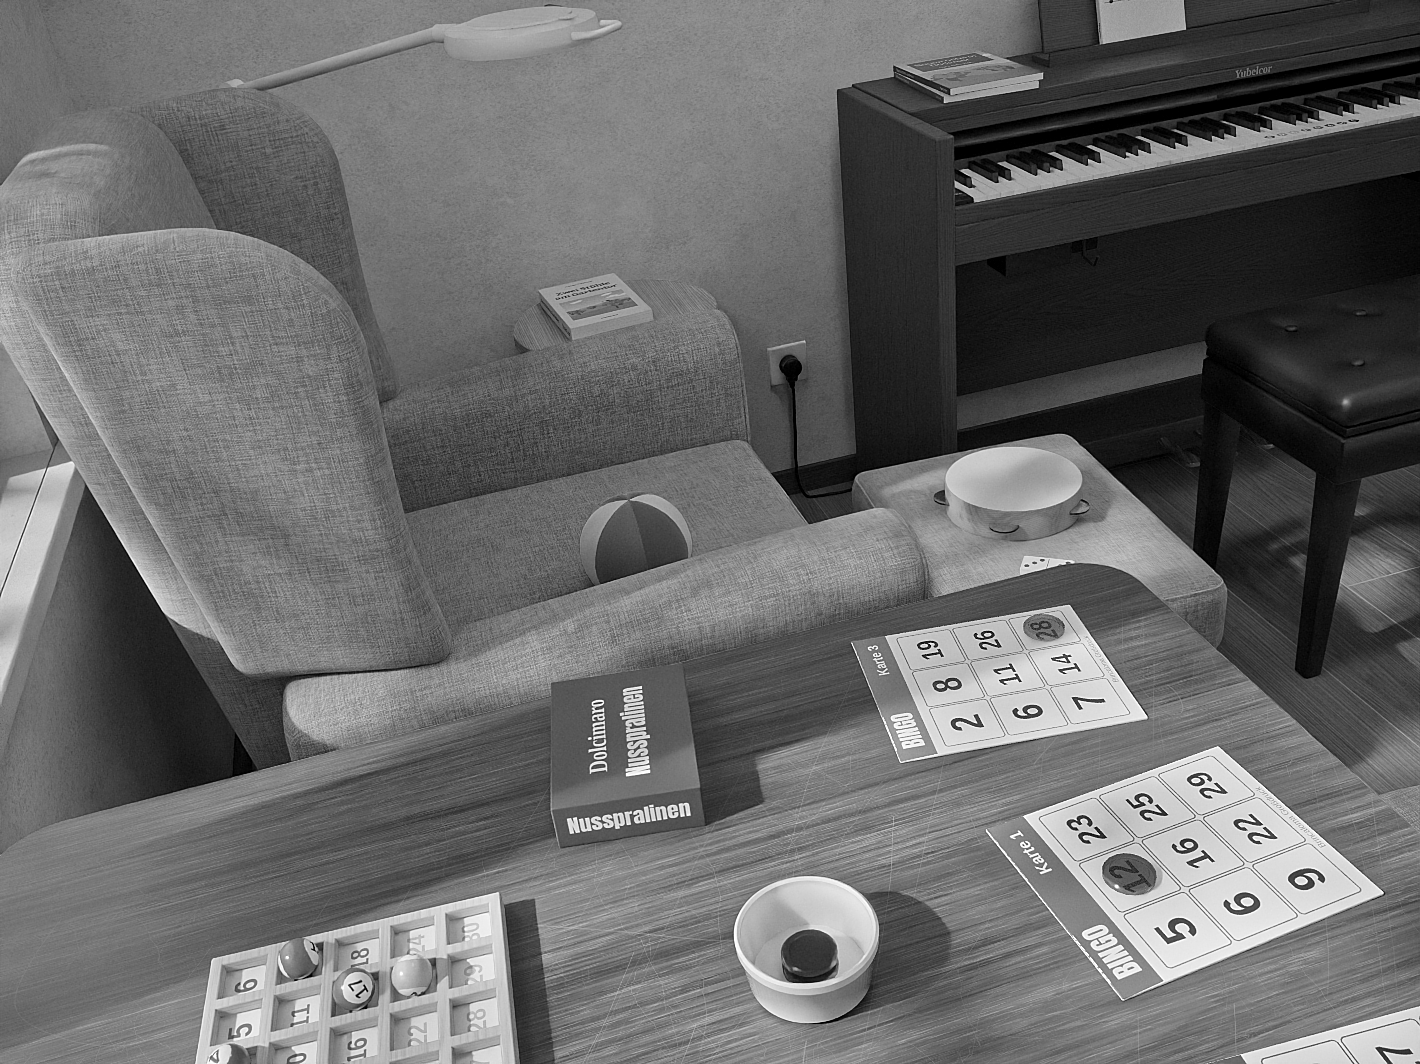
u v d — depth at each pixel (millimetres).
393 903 842
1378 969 722
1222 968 733
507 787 928
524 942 802
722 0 2277
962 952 761
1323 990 714
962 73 2227
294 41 2118
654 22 2262
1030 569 1742
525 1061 727
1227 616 2256
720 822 875
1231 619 2248
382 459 1199
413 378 2440
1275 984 720
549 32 1601
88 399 1144
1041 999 727
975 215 2068
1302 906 761
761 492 1855
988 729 925
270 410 1154
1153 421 2690
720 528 1773
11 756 1175
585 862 856
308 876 871
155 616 1820
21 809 1169
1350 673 2092
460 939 799
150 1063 753
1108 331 2708
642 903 820
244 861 890
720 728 960
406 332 2395
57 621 1393
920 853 832
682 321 1998
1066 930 766
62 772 1298
